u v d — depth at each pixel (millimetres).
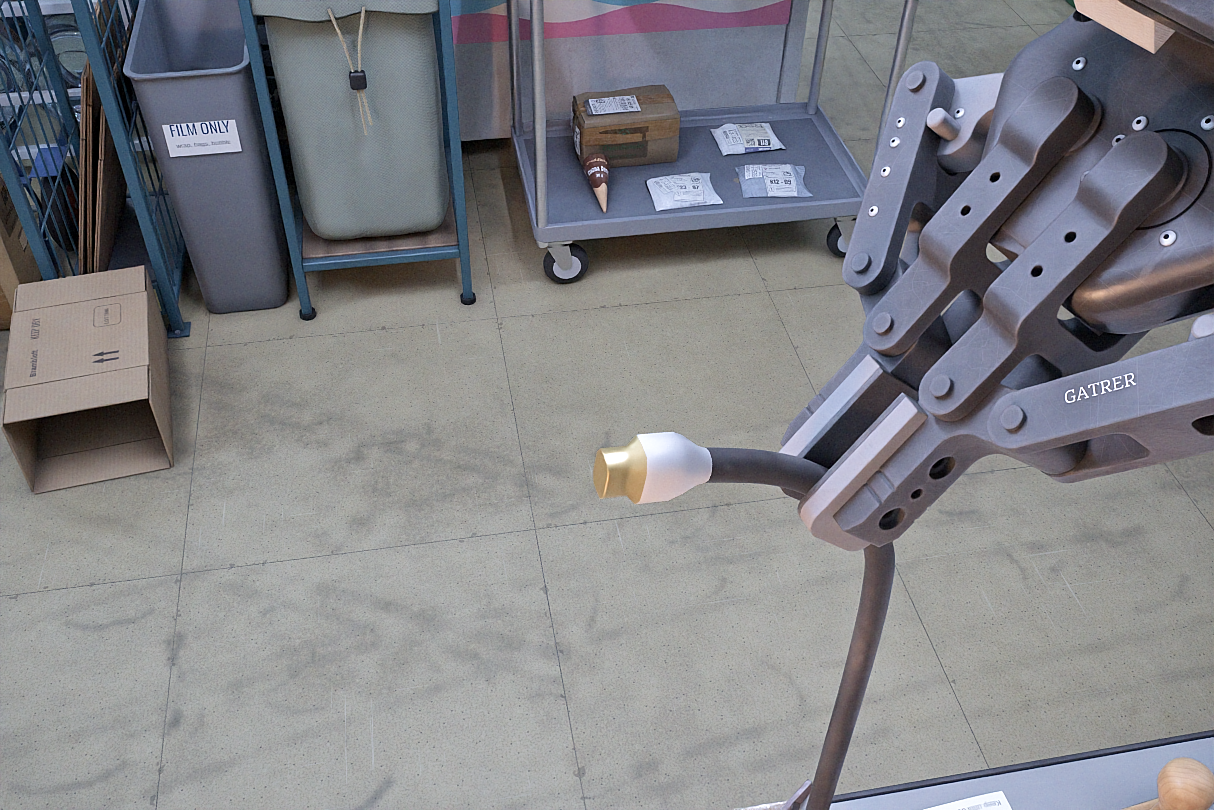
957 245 244
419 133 2204
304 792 1634
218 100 2082
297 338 2369
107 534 1974
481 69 2695
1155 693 1789
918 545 2000
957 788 728
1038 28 3546
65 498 2032
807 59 3350
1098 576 1958
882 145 277
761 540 2000
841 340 2407
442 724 1720
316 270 2339
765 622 1872
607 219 2447
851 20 3553
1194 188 215
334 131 2173
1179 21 155
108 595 1879
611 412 2229
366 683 1769
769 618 1878
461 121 2777
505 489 2074
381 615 1864
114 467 2084
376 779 1652
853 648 320
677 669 1802
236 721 1715
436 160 2264
